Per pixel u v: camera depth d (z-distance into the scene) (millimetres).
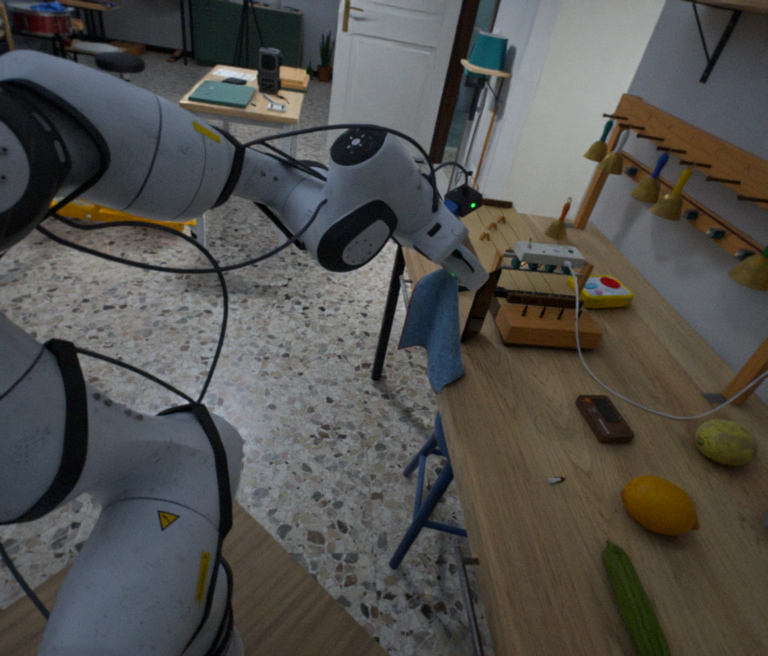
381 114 3941
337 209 574
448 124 4074
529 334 981
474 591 1340
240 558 760
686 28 1307
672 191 1182
